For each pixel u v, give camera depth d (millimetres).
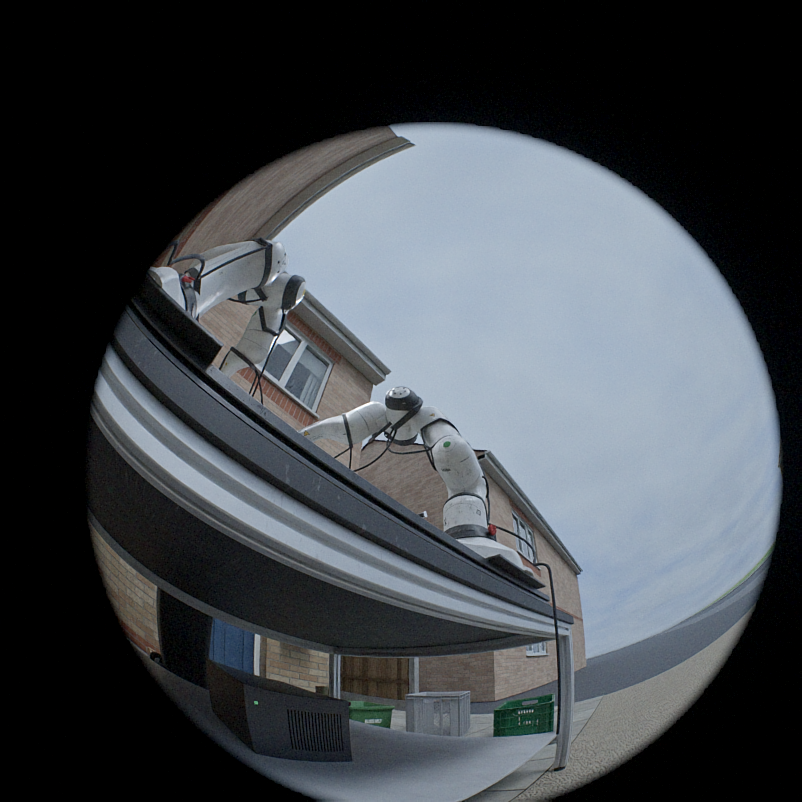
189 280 229
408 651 1273
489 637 1026
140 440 141
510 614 594
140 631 984
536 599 704
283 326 785
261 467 239
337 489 309
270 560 408
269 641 2214
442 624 751
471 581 467
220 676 487
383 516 355
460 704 1752
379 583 322
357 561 311
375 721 1646
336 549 305
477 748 696
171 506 298
